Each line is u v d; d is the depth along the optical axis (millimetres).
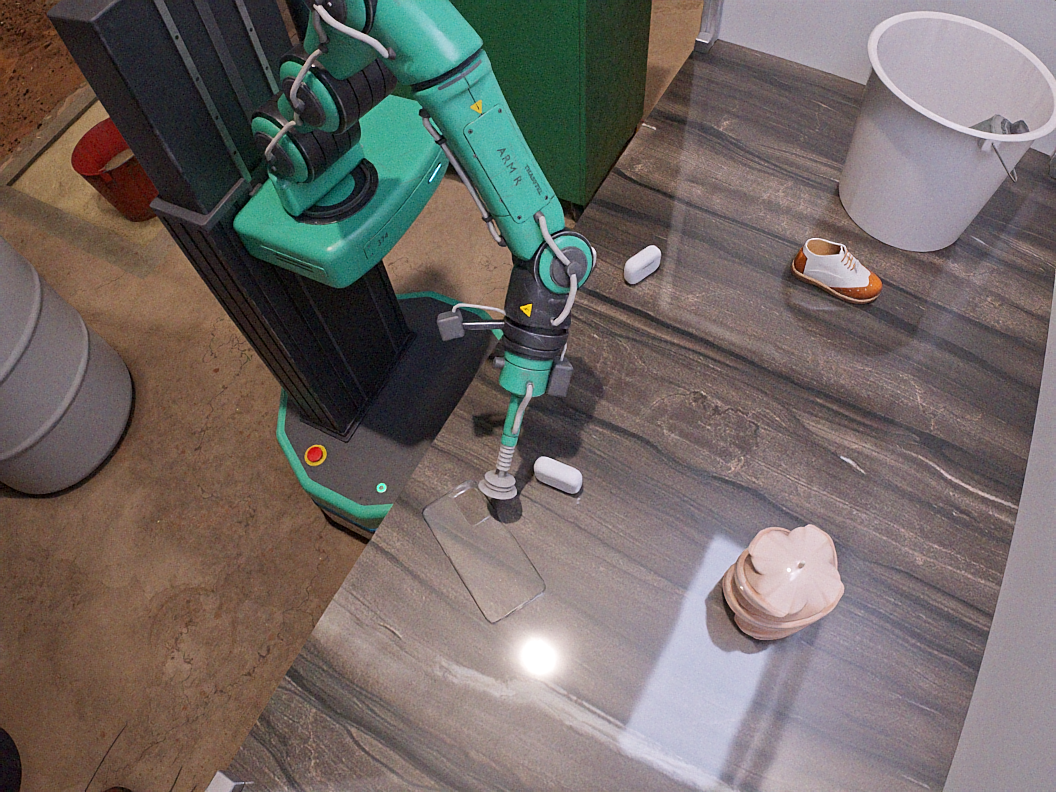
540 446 886
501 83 1645
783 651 747
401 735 728
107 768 1348
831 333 940
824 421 878
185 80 737
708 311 969
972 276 974
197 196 830
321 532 1597
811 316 955
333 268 873
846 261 928
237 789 694
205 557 1580
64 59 2692
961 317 941
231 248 924
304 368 1195
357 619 793
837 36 1142
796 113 1159
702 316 965
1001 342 917
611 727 721
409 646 775
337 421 1372
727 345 940
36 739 1377
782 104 1171
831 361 919
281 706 748
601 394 916
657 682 741
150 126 723
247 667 1453
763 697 725
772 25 1190
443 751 718
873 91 865
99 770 1345
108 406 1653
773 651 748
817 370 914
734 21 1222
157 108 718
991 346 915
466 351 1513
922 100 1000
